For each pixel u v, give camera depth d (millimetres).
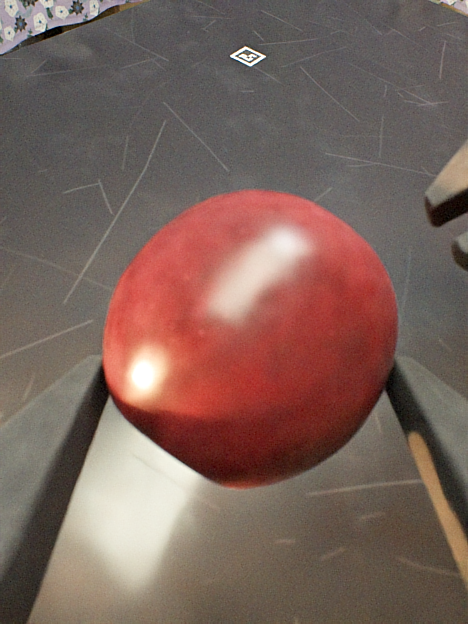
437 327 417
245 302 74
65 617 271
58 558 288
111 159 510
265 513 314
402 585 296
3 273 410
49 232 442
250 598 285
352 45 713
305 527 311
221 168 517
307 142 559
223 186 500
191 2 750
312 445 81
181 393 75
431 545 312
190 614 278
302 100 611
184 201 482
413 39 743
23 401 344
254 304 74
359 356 80
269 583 291
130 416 84
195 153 528
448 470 77
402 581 298
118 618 273
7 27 604
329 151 552
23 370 359
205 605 281
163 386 76
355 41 721
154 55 645
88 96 575
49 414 85
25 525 66
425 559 306
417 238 480
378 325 84
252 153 537
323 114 596
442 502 79
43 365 362
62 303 397
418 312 425
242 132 559
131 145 527
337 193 510
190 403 75
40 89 575
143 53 645
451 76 684
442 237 484
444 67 698
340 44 711
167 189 490
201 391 74
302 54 682
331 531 311
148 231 453
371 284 84
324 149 554
